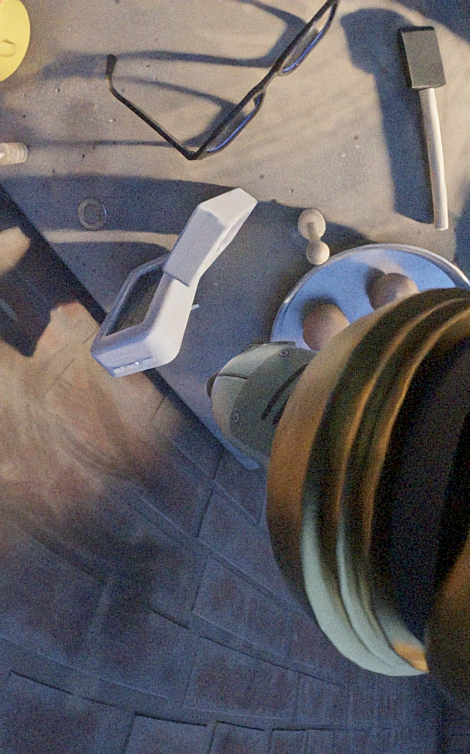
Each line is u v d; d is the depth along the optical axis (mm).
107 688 202
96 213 272
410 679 846
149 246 284
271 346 115
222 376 120
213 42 171
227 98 196
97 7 159
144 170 242
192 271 170
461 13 120
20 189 267
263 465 84
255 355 113
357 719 474
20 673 161
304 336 275
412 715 755
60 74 196
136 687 218
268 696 331
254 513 470
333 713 420
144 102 207
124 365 226
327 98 183
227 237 185
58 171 251
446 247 227
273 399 86
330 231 244
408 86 162
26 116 221
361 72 166
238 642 339
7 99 211
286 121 200
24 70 194
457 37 131
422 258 235
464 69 144
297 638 432
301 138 206
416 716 787
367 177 212
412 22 134
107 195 260
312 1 141
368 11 138
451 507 68
